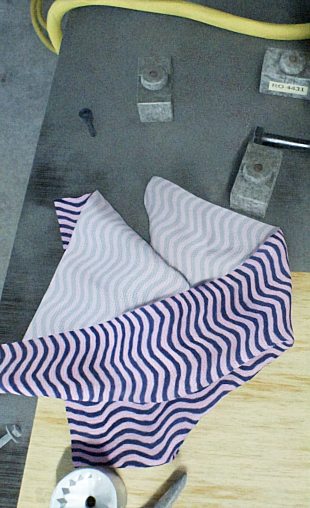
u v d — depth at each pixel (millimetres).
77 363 478
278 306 475
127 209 543
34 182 555
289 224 537
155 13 642
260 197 511
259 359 476
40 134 578
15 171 1581
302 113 587
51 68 1723
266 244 511
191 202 543
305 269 519
